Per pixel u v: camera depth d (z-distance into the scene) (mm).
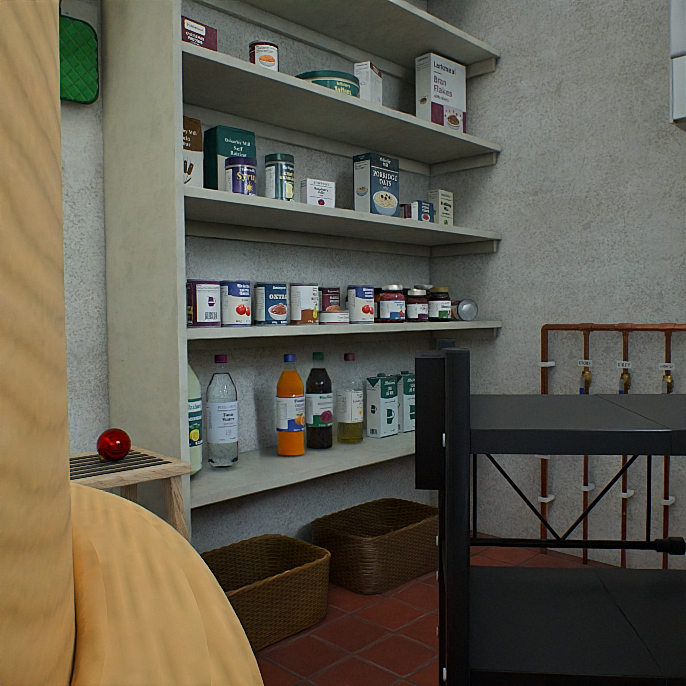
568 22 2102
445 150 2262
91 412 1582
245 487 1525
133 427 1530
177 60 1370
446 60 2247
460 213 2413
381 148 2226
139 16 1449
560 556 2151
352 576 1889
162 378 1434
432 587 1922
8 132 113
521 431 786
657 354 1954
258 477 1603
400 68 2341
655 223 1944
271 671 1473
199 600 182
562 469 2176
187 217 1699
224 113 1811
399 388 2183
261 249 1941
